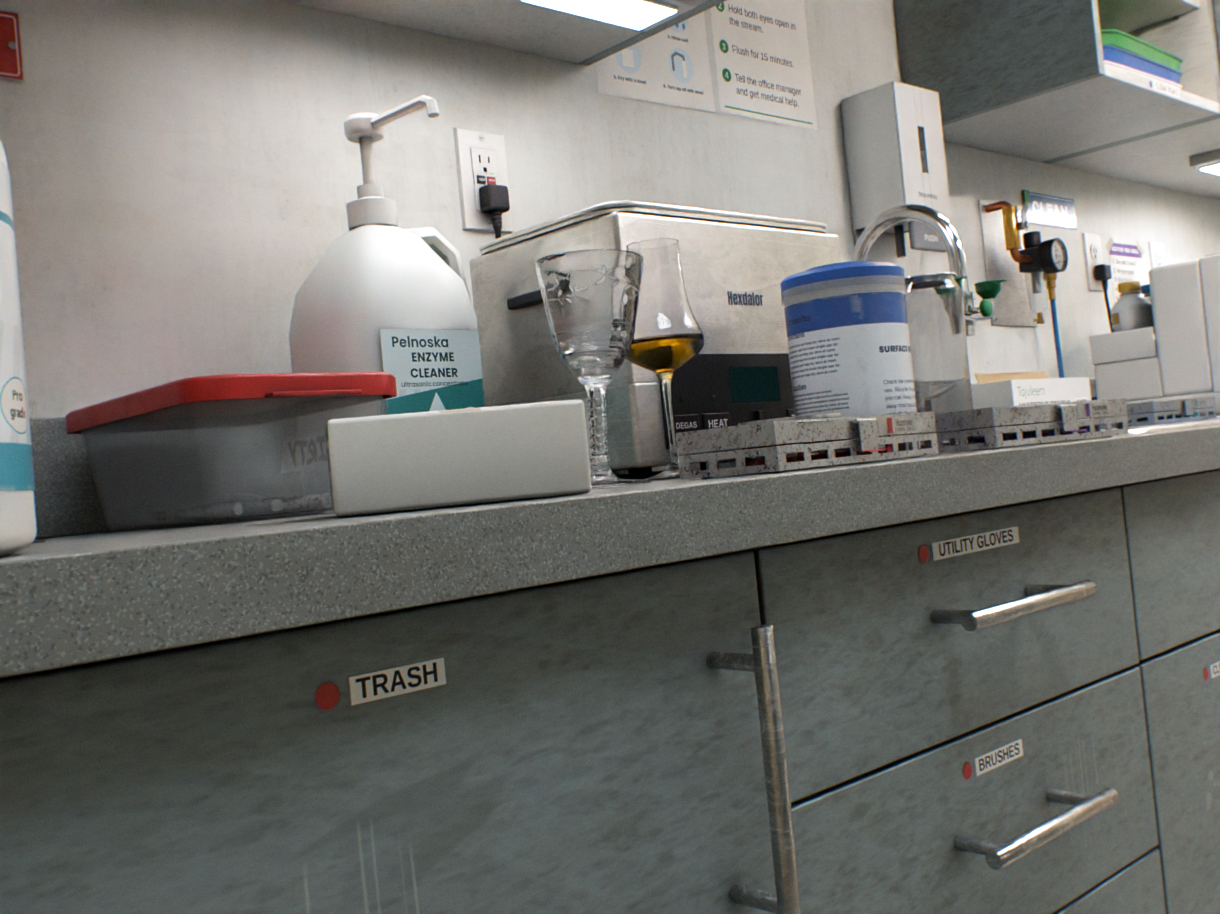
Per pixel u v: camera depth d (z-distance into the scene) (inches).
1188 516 43.52
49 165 41.03
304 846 19.48
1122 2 77.17
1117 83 69.93
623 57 60.14
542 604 23.20
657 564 23.78
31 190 40.56
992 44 72.21
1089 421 40.28
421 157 51.43
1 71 40.12
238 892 18.68
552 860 22.84
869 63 74.80
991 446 37.03
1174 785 40.90
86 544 22.24
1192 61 80.25
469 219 52.62
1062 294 89.24
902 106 69.65
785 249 47.89
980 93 72.95
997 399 70.24
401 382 40.80
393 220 43.77
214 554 17.69
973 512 33.91
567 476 25.06
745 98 66.33
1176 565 42.49
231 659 18.92
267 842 19.07
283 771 19.35
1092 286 92.19
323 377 33.55
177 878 18.07
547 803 22.87
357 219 43.37
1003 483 32.85
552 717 23.13
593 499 22.77
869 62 74.81
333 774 19.94
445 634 21.65
